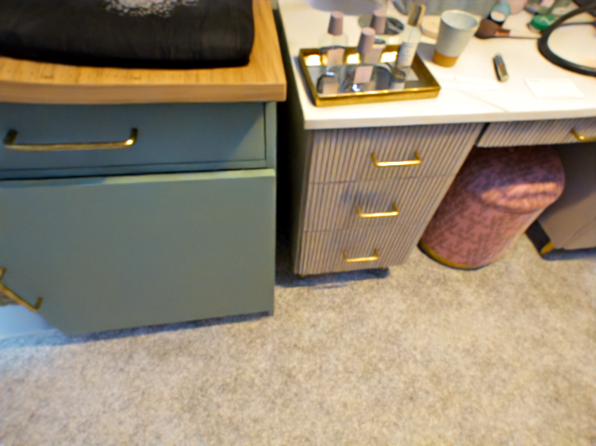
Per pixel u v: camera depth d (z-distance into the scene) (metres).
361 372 1.162
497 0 1.021
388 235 1.092
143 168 0.645
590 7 0.952
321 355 1.183
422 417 1.101
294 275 1.345
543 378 1.202
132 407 1.054
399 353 1.208
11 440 1.008
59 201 0.649
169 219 0.733
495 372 1.199
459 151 0.845
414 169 0.870
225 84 0.500
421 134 0.784
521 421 1.121
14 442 1.006
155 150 0.618
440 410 1.117
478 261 1.344
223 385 1.107
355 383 1.141
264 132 0.650
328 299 1.299
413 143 0.805
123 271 0.852
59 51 0.469
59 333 1.159
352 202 0.933
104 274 0.850
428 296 1.341
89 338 1.156
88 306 0.954
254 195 0.715
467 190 1.129
